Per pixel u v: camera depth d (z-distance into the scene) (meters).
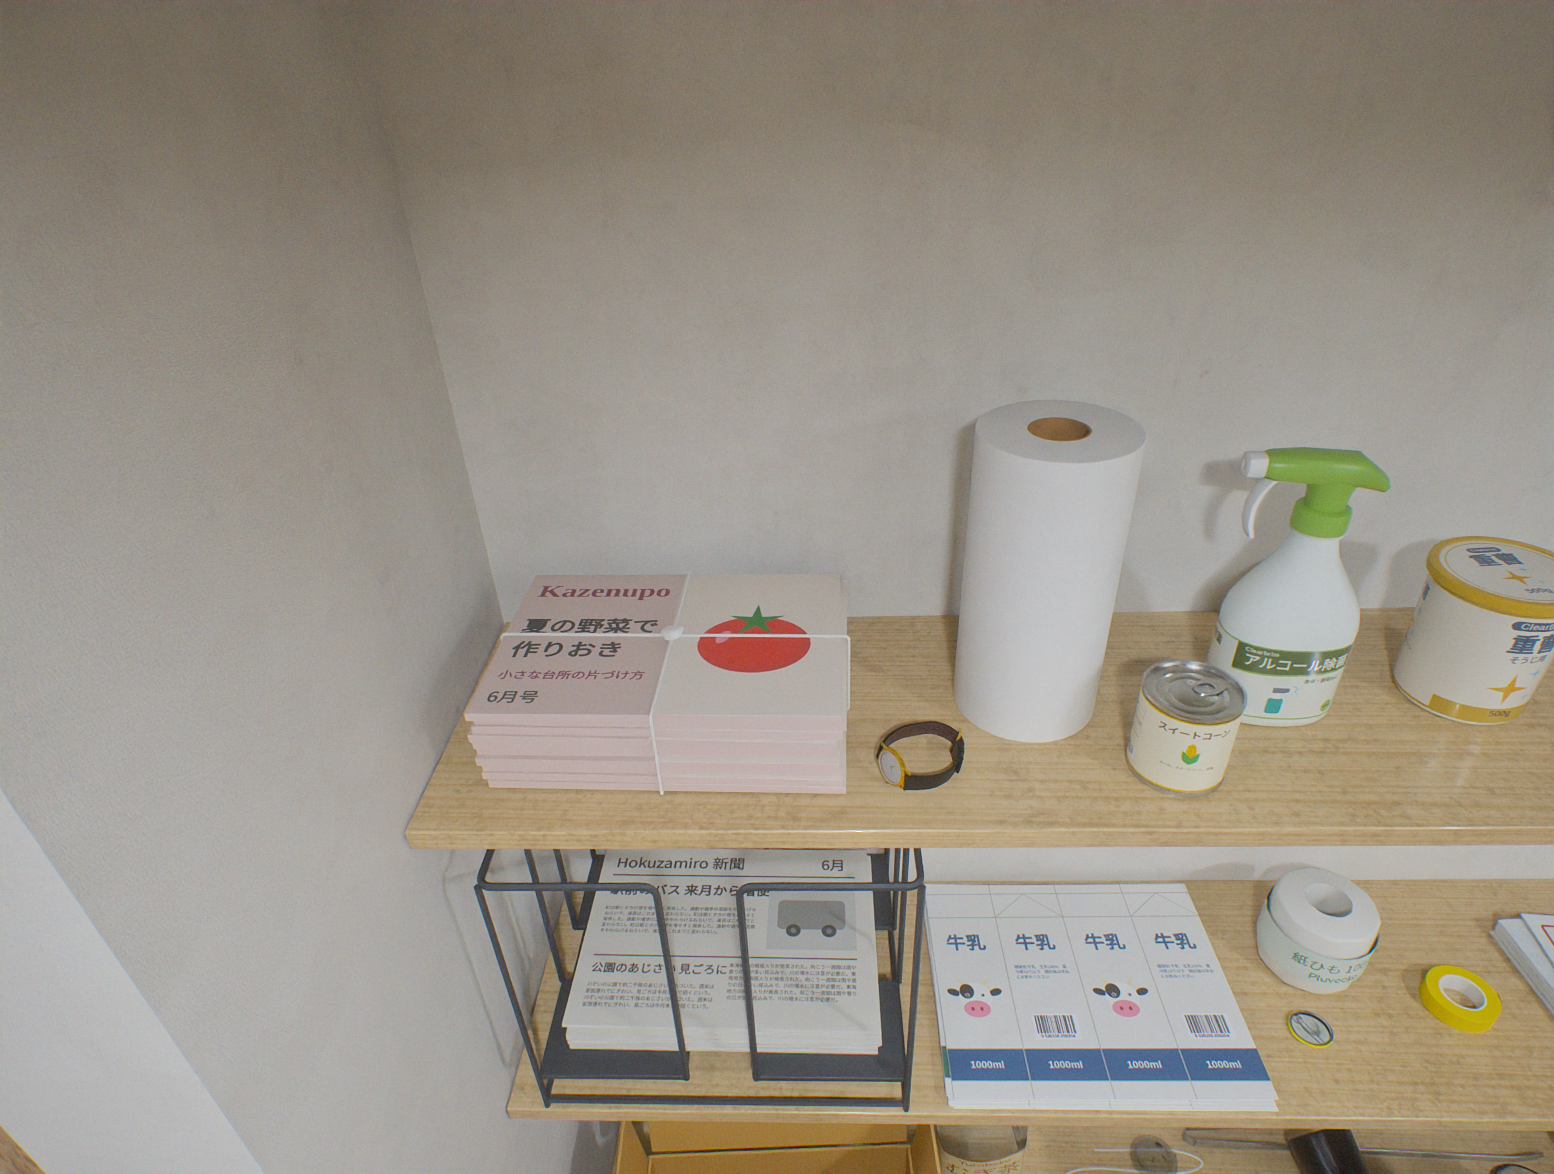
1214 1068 0.829
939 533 0.792
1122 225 0.653
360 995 0.581
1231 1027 0.861
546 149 0.639
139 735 0.396
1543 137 0.615
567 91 0.619
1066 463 0.567
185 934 0.422
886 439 0.747
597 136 0.633
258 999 0.476
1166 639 0.791
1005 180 0.640
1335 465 0.595
